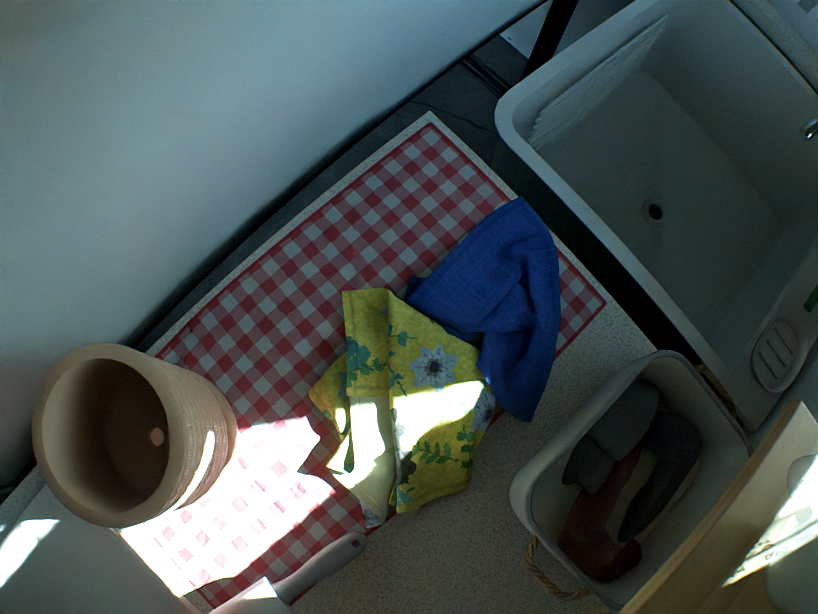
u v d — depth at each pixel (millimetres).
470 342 698
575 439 568
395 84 766
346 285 702
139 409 594
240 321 687
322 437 668
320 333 690
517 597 646
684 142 1169
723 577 308
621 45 937
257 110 562
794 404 337
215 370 674
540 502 663
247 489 651
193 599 621
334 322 693
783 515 317
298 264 703
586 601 648
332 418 666
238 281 695
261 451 661
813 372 709
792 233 1089
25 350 520
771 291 976
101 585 605
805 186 1020
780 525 316
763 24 872
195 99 466
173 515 639
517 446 680
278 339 686
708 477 647
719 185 1156
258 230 1651
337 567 618
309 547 643
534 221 729
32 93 303
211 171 586
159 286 690
